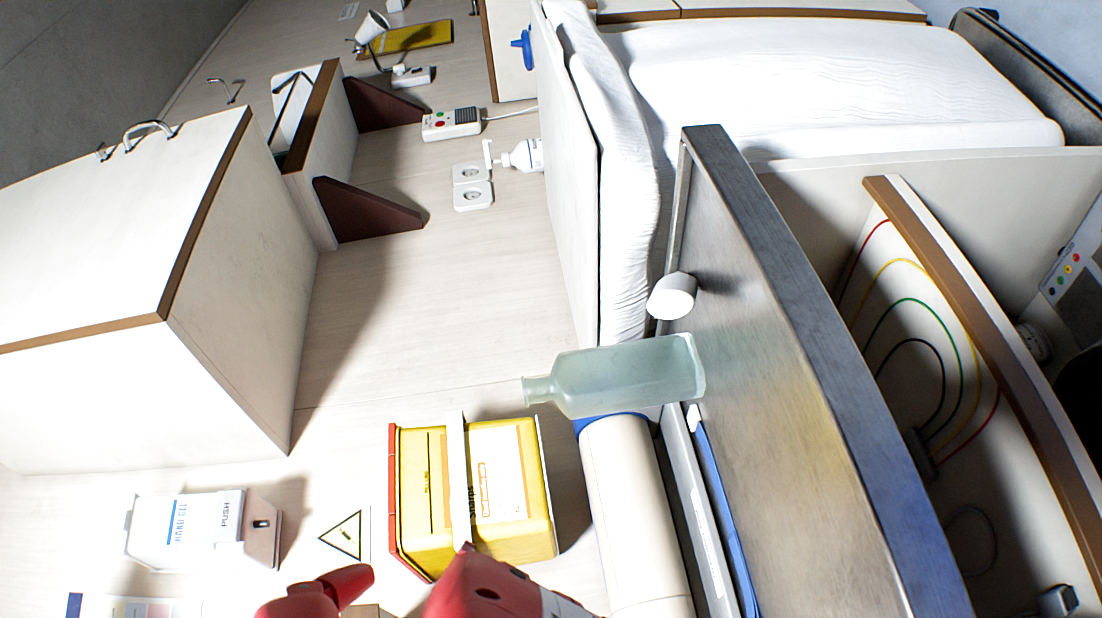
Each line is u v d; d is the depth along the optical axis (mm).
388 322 996
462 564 150
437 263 1081
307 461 828
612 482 619
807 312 320
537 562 690
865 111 621
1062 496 278
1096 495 269
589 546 720
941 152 495
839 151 579
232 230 757
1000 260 640
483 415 862
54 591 676
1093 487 273
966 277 404
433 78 1590
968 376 412
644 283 643
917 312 479
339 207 1072
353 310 1022
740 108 607
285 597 139
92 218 691
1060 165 506
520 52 1332
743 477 459
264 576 710
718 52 628
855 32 713
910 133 573
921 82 630
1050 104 650
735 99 604
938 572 214
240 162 800
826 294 327
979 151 496
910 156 491
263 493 795
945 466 450
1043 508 319
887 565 225
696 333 549
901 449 257
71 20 1194
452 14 1936
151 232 645
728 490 504
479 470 630
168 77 1773
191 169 732
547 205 1164
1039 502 324
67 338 555
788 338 319
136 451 775
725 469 507
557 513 753
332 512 771
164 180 724
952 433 438
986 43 756
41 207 744
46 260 642
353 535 747
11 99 986
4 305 591
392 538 577
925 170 497
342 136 1262
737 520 485
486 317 986
